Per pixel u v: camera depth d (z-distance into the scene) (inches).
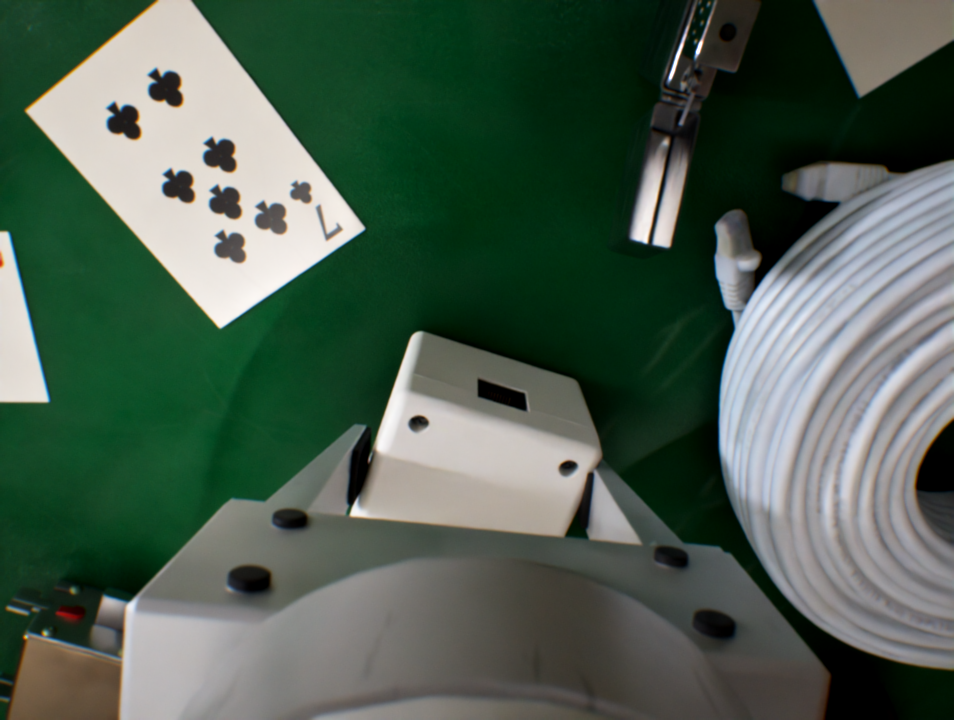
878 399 9.06
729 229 10.05
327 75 9.77
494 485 9.84
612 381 11.52
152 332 11.19
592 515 9.58
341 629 3.10
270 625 3.55
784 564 10.06
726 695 3.35
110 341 11.25
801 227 10.57
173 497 12.35
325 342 11.26
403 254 10.72
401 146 10.13
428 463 9.71
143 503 12.40
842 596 10.32
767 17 9.50
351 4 9.44
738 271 10.31
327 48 9.64
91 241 10.64
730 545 12.74
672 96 8.53
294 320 11.12
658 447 11.98
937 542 10.14
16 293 10.91
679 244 10.67
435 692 2.60
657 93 9.86
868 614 10.46
